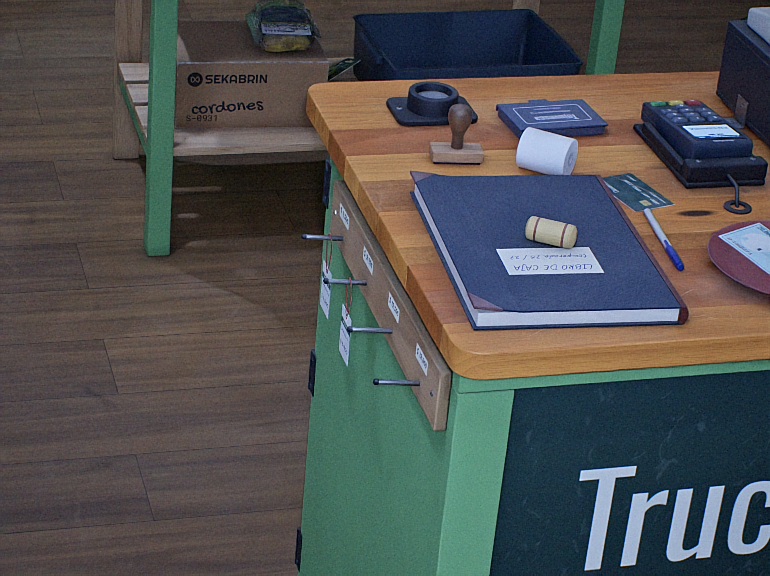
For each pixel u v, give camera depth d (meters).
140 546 3.038
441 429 2.026
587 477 2.047
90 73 4.643
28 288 3.716
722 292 2.013
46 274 3.770
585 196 2.137
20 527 3.054
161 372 3.492
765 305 1.996
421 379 2.057
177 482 3.198
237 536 3.082
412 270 1.999
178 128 3.851
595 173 2.242
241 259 3.890
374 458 2.311
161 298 3.726
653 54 5.059
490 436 1.971
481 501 2.009
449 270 2.000
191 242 3.935
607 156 2.286
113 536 3.054
